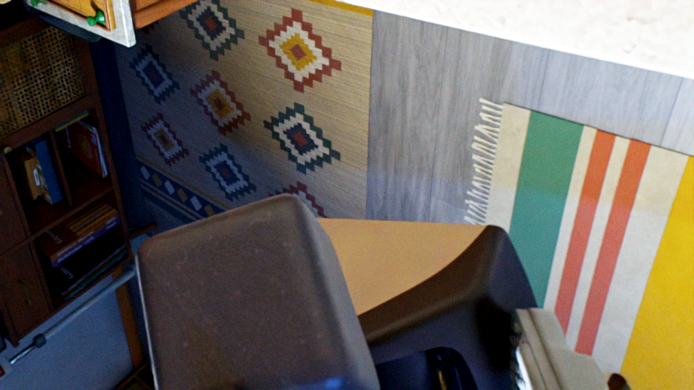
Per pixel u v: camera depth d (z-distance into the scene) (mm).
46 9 1434
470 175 1539
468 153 1516
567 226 1421
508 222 1519
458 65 1434
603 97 1256
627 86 1220
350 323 83
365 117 1684
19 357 2734
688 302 1320
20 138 2180
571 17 348
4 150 2123
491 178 1502
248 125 2059
